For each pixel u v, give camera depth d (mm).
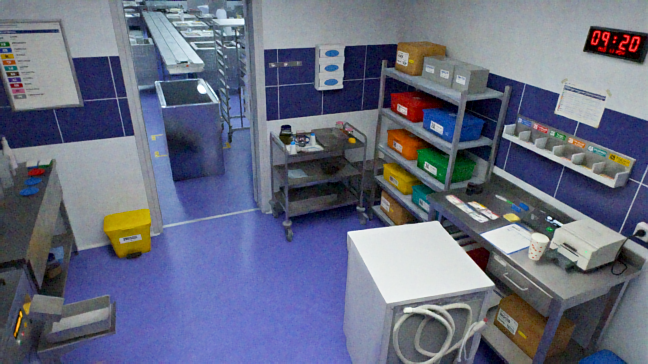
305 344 2891
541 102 2745
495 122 3135
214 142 4941
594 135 2456
